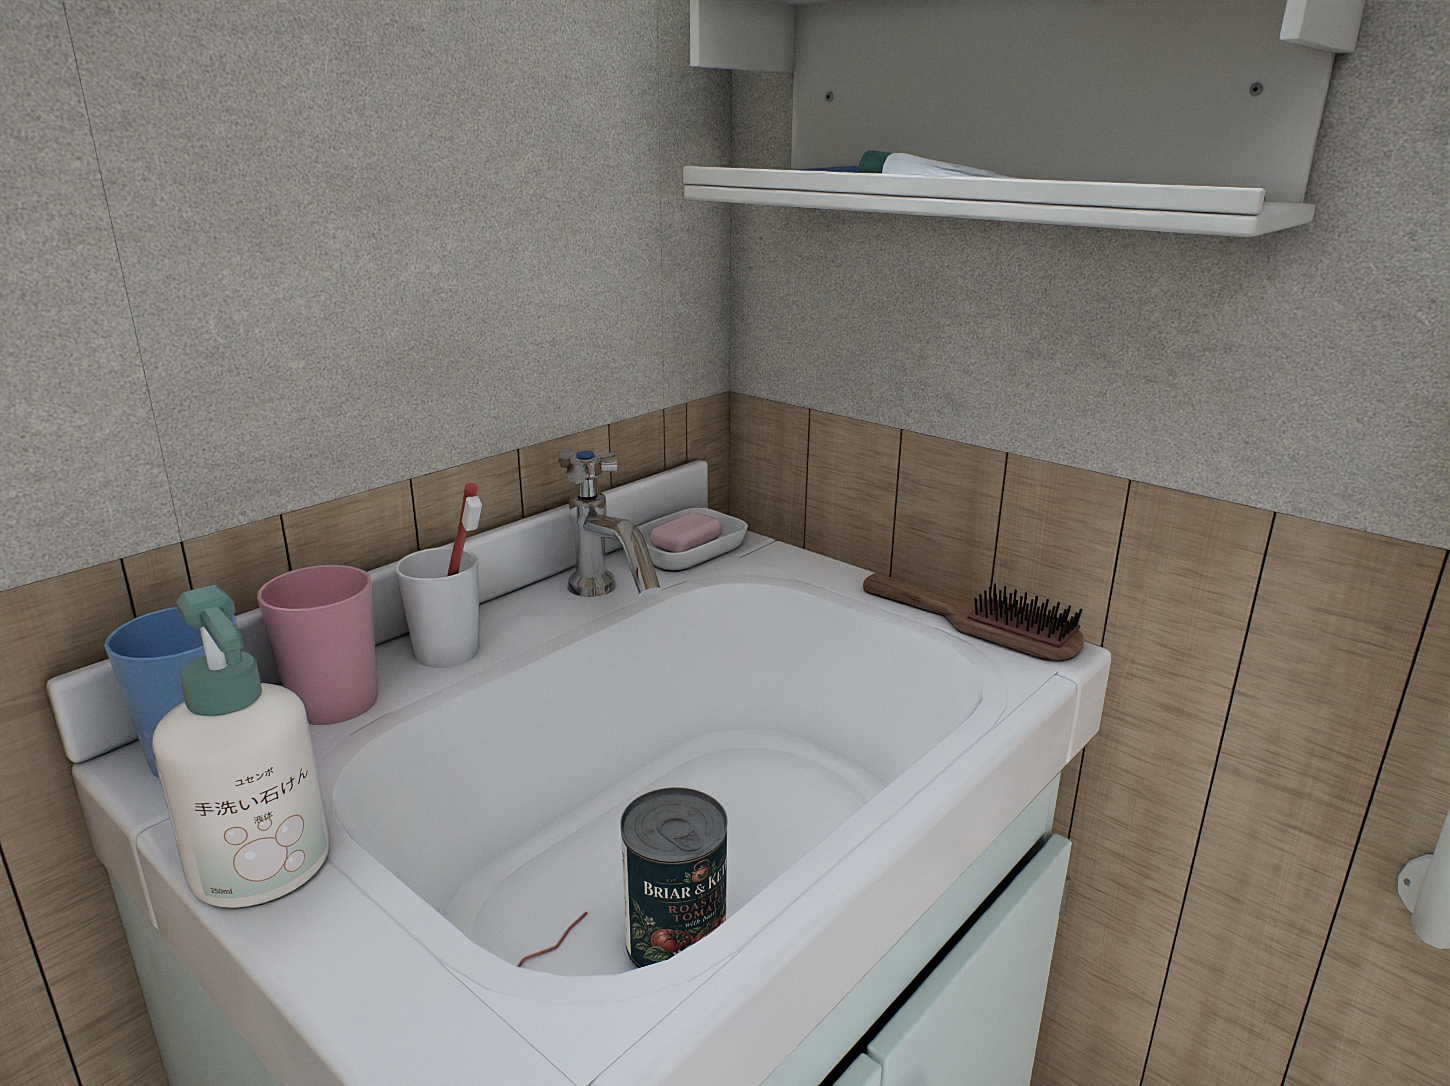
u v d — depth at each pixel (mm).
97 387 599
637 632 832
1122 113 704
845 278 908
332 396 713
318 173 665
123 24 561
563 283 843
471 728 716
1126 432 777
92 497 612
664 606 854
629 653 825
